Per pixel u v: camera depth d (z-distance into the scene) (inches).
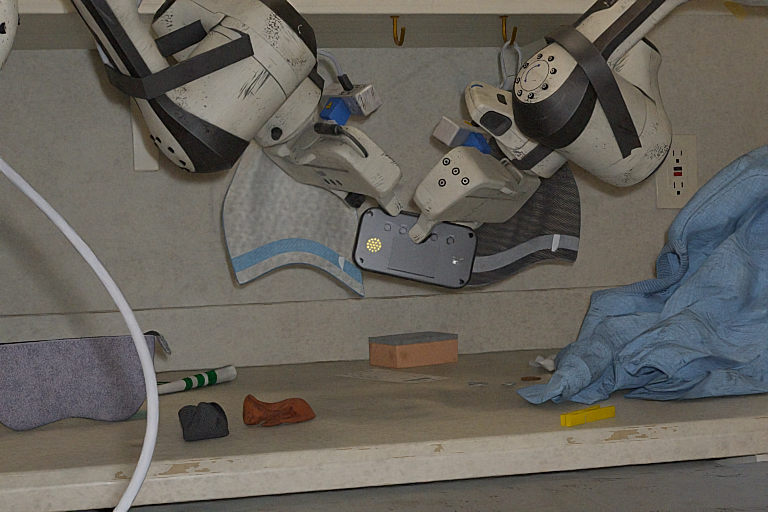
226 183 69.29
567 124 45.89
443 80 71.81
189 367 68.32
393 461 43.77
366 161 49.04
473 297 71.71
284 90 45.67
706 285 54.79
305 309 69.62
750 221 55.40
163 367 68.02
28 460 43.48
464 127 53.39
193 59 43.27
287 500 45.46
